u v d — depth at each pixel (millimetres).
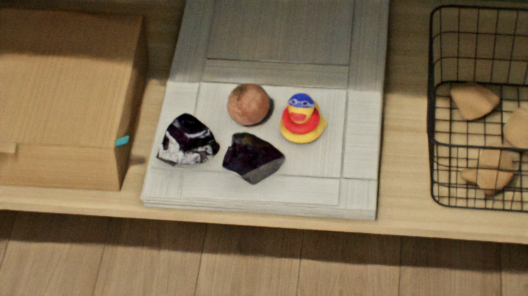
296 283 2412
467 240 2470
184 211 2244
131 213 2256
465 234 2205
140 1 2617
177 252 2467
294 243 2475
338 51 2462
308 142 2297
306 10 2542
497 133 2351
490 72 2457
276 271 2432
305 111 2259
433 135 2344
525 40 2514
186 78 2426
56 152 2219
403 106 2402
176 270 2438
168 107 2372
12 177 2275
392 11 2580
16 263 2458
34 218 2532
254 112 2290
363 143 2301
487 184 2216
